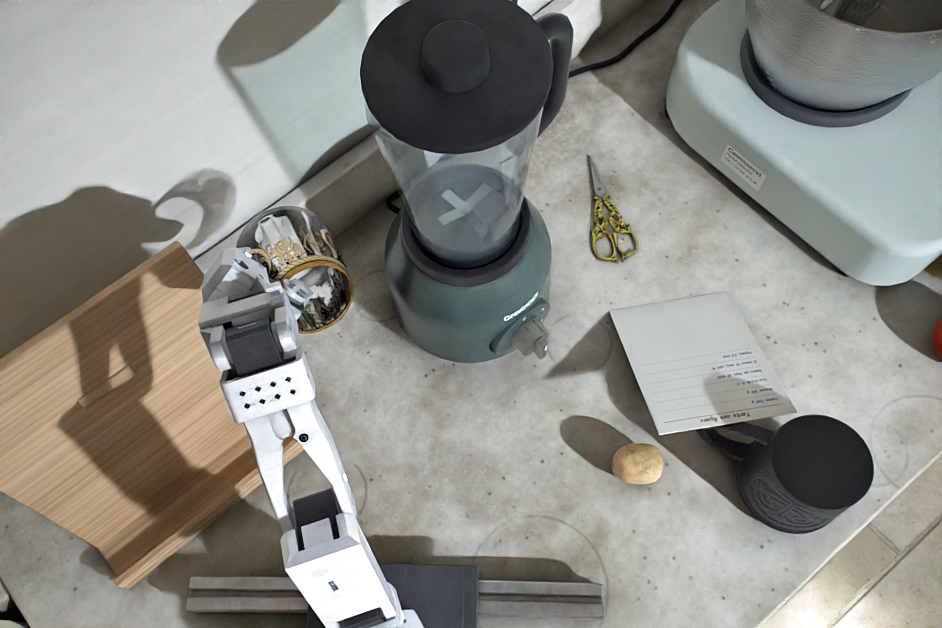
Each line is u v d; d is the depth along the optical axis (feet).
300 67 2.493
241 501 2.836
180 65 2.192
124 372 2.363
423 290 2.608
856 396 2.881
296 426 1.822
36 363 2.189
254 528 2.800
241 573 2.749
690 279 3.065
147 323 2.328
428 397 2.942
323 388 2.971
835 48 2.527
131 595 2.741
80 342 2.232
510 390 2.938
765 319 2.996
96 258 2.508
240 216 2.819
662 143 3.282
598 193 3.200
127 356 2.354
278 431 1.833
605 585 2.687
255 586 2.635
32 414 2.276
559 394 2.926
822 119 2.891
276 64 2.418
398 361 2.996
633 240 3.134
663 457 2.829
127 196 2.405
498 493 2.807
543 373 2.956
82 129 2.135
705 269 3.077
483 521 2.776
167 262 2.249
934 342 2.875
